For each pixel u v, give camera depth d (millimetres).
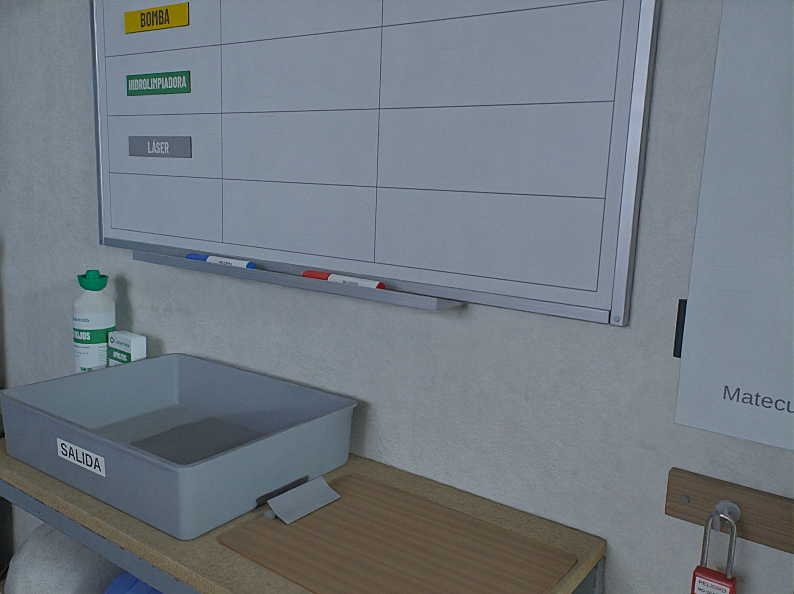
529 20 774
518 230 810
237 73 1055
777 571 702
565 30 752
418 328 927
